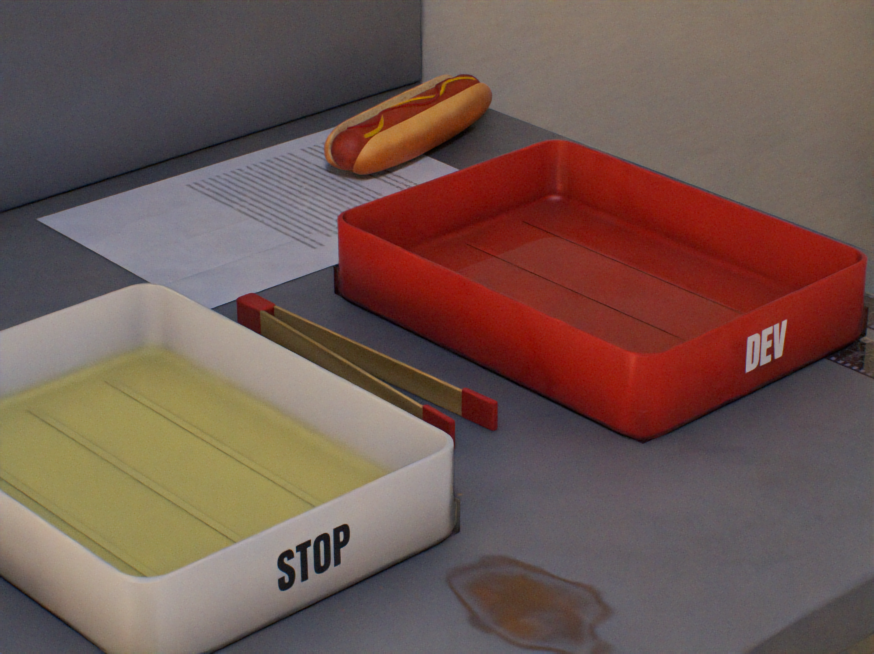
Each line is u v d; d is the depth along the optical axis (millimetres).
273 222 1326
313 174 1393
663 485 1050
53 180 1359
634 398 1075
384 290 1196
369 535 966
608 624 946
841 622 976
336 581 961
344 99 1500
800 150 1905
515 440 1089
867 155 1974
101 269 1270
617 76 1714
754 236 1221
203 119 1423
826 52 1884
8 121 1323
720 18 1775
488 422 1097
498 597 964
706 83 1790
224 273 1262
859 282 1159
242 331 1093
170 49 1387
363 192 1367
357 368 1127
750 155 1859
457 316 1156
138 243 1300
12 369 1101
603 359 1081
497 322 1133
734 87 1816
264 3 1426
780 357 1133
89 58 1348
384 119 1392
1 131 1322
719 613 953
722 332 1092
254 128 1454
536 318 1109
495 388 1138
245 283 1250
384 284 1195
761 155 1870
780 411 1114
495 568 986
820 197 1947
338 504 946
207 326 1115
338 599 964
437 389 1117
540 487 1049
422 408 1088
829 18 1872
